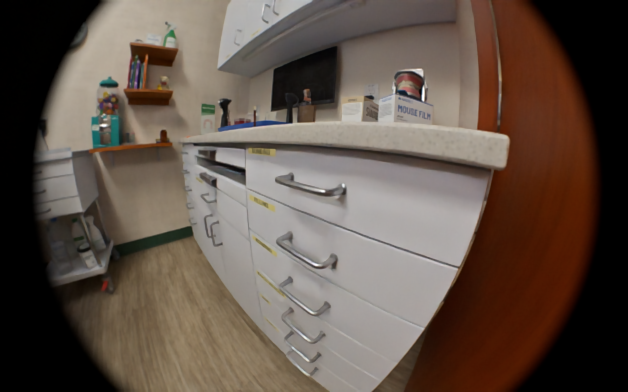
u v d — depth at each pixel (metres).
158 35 0.694
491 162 0.099
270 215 0.348
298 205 0.287
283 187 0.305
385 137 0.156
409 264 0.180
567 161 0.098
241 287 0.591
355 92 0.735
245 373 0.443
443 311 0.529
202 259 1.089
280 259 0.354
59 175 0.335
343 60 0.736
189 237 1.328
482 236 0.422
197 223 0.943
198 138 0.571
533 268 0.132
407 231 0.178
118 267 0.747
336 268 0.255
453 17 0.372
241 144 0.426
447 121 0.519
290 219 0.307
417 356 0.515
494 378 0.091
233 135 0.357
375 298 0.216
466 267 0.485
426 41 0.486
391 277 0.197
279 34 0.659
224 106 0.726
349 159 0.213
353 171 0.212
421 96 0.408
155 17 0.668
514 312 0.133
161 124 1.004
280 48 0.813
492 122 0.418
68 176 0.375
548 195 0.135
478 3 0.307
